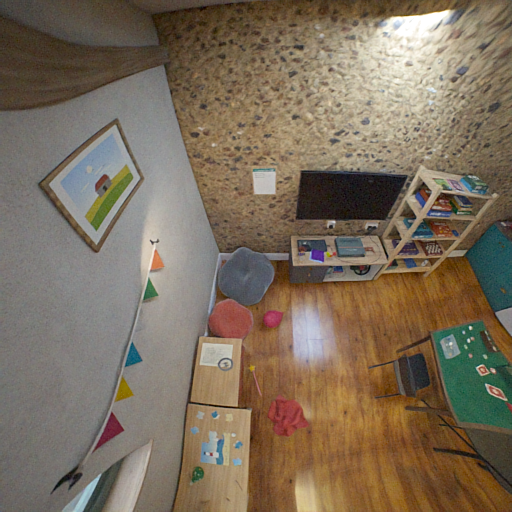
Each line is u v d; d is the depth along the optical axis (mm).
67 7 505
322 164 1774
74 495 522
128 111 883
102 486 720
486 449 1101
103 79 592
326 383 1911
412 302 2411
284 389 1901
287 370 2027
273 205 2184
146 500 801
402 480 1246
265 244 2732
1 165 370
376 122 1421
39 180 458
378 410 1651
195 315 1929
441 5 810
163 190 1349
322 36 971
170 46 1008
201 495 1006
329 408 1741
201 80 1234
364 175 1678
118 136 834
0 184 368
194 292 1929
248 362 2096
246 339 2261
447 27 861
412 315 2298
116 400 696
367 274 2626
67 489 504
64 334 537
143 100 995
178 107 1385
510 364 1199
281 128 1531
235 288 2392
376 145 1584
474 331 1398
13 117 389
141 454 821
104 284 800
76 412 515
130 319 967
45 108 447
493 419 1017
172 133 1419
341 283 2670
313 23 909
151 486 831
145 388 992
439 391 1637
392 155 1643
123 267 942
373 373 1922
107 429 597
